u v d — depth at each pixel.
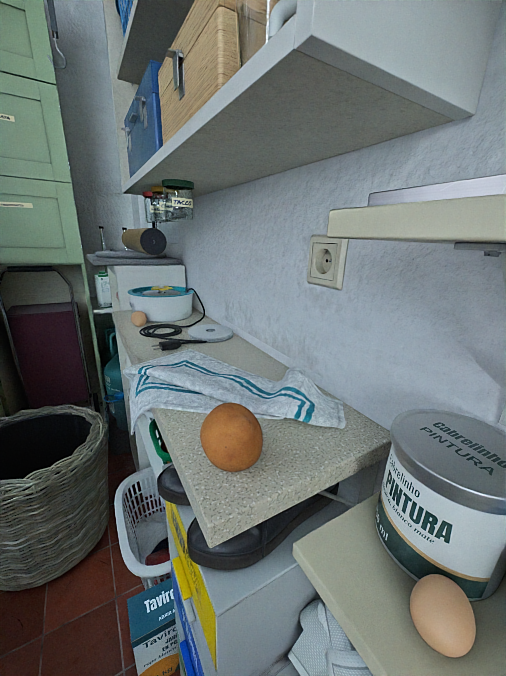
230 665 0.390
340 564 0.276
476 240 0.125
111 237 1.936
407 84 0.230
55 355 1.690
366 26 0.196
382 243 0.383
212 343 0.725
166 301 0.857
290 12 0.248
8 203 1.311
